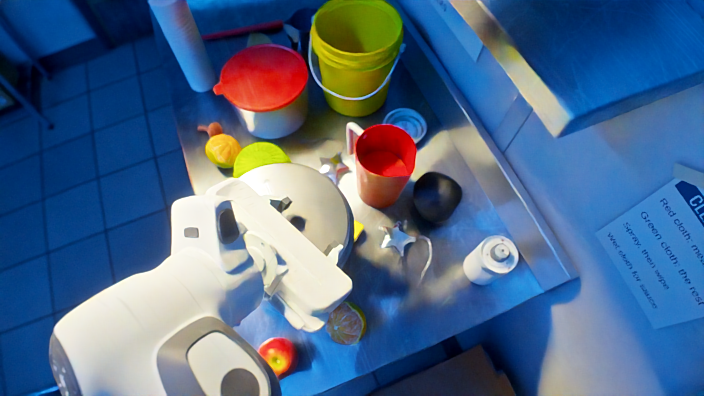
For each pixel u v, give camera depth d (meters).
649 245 0.471
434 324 0.696
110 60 2.164
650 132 0.422
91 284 1.628
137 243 1.706
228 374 0.276
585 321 0.662
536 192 0.679
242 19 1.017
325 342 0.685
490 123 0.738
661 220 0.442
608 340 0.616
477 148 0.767
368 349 0.680
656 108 0.404
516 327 0.932
